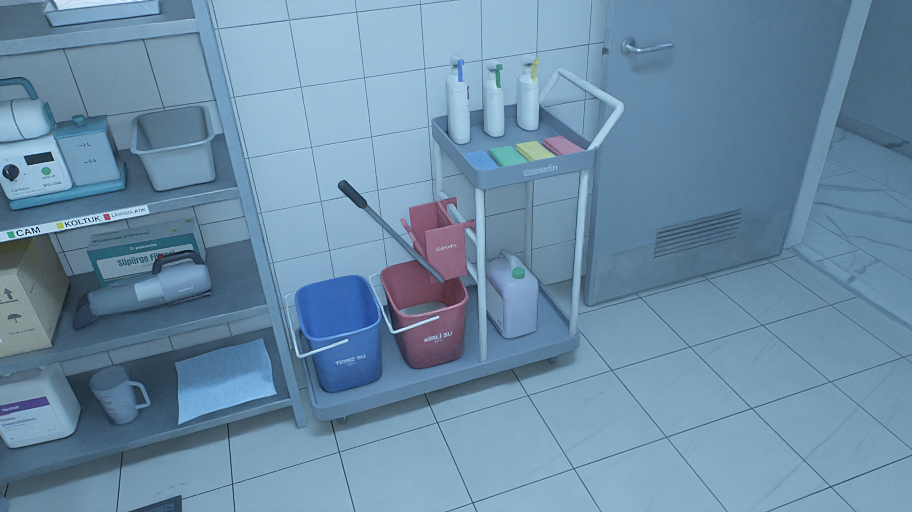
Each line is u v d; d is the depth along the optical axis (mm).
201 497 1962
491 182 1811
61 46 1393
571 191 2581
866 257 2870
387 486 1968
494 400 2245
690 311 2605
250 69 1939
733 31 2209
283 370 2031
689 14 2117
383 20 1998
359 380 2119
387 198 2316
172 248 1981
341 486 1975
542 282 2775
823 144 2706
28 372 1901
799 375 2286
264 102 2002
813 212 3208
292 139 2090
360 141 2172
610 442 2073
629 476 1963
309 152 2131
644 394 2240
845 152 3753
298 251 2302
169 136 1859
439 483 1969
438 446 2087
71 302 1936
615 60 2110
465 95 1976
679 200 2521
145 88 1868
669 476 1958
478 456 2048
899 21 3557
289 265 2318
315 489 1969
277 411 2242
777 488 1908
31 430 1940
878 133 3813
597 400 2226
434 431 2140
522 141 2061
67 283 1979
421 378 2160
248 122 2016
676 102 2278
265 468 2042
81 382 2199
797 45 2333
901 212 3175
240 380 2175
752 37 2248
